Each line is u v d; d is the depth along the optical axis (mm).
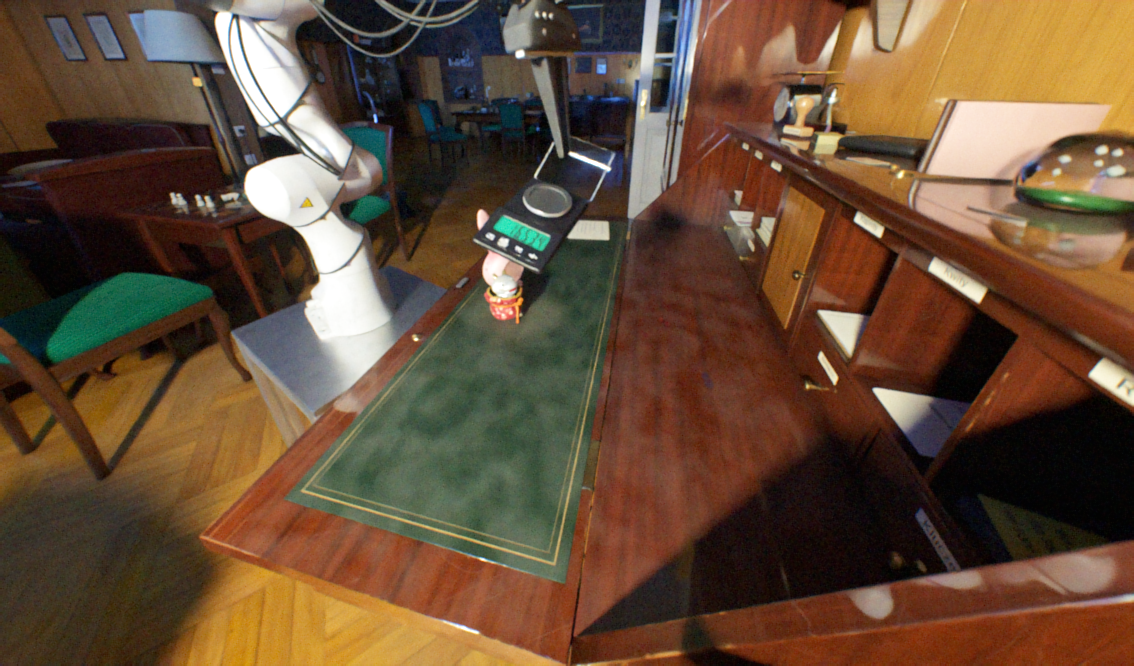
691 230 1091
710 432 452
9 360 944
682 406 488
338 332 767
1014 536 255
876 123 770
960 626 153
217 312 1356
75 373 1045
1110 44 387
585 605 300
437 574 320
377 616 840
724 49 999
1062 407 248
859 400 397
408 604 302
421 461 417
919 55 665
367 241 757
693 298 739
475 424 462
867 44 833
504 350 593
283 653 785
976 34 550
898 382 406
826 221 505
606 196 4081
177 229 1417
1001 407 258
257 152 3243
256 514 366
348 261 719
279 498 380
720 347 600
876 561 329
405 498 379
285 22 587
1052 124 336
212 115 2665
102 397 1425
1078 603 135
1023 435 262
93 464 1101
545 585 313
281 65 595
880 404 377
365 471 406
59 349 1021
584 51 7540
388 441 440
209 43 2473
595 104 7402
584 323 660
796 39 953
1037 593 142
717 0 958
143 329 1170
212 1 491
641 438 444
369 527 355
